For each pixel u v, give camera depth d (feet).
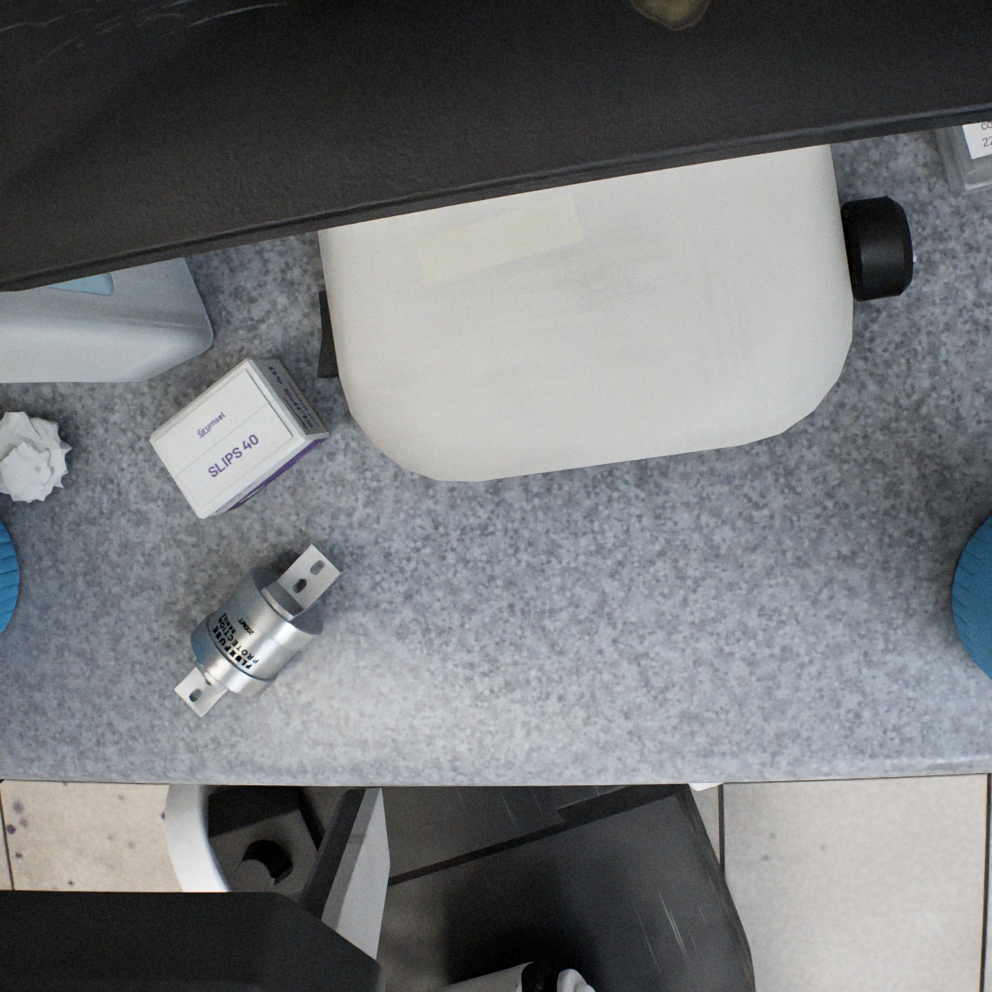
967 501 1.085
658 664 1.149
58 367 0.972
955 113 0.492
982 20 0.484
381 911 0.765
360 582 1.190
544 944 3.751
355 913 0.672
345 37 0.531
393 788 3.705
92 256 0.562
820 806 4.116
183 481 1.111
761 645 1.131
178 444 1.108
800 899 4.160
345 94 0.534
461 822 3.679
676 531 1.133
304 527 1.194
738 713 1.141
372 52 0.530
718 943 3.657
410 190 0.533
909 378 1.083
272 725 1.221
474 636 1.176
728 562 1.128
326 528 1.190
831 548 1.111
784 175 0.917
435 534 1.173
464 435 1.000
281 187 0.543
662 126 0.512
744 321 0.934
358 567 1.189
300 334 1.175
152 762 1.249
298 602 1.145
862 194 1.074
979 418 1.076
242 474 1.100
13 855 4.679
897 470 1.093
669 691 1.150
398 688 1.195
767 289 0.928
